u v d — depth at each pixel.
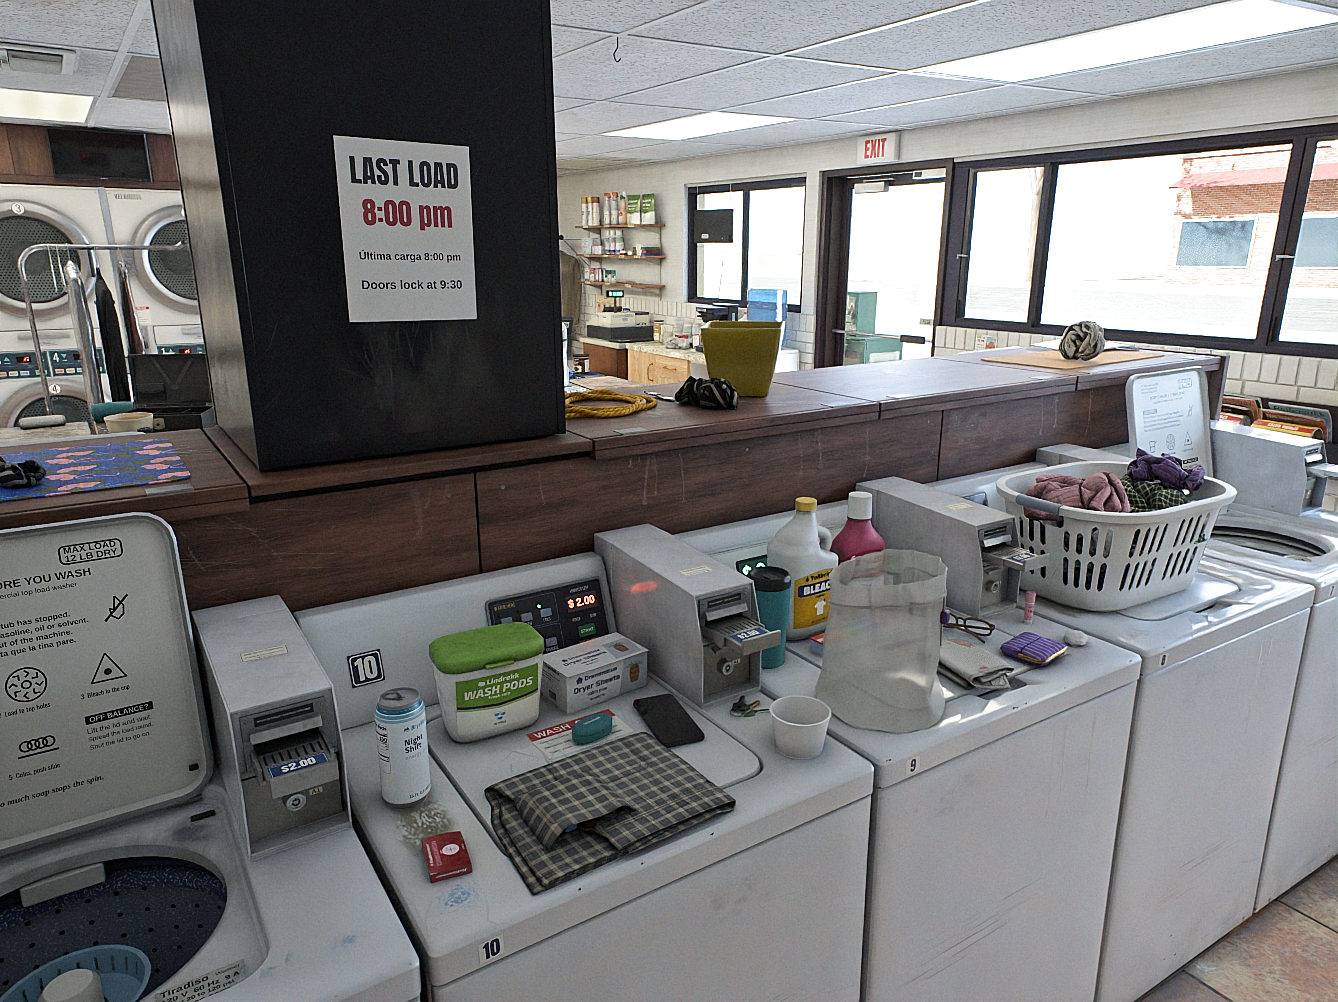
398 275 1.508
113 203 5.431
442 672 1.374
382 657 1.508
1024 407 2.432
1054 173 4.538
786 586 1.630
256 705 1.148
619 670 1.556
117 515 1.264
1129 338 4.295
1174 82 3.781
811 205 5.871
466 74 1.498
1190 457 2.695
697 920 1.235
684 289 7.225
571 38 2.843
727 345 2.134
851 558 1.847
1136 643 1.779
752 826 1.251
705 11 2.514
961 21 2.658
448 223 1.533
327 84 1.392
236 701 1.155
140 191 5.490
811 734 1.364
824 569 1.769
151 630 1.294
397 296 1.515
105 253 5.464
